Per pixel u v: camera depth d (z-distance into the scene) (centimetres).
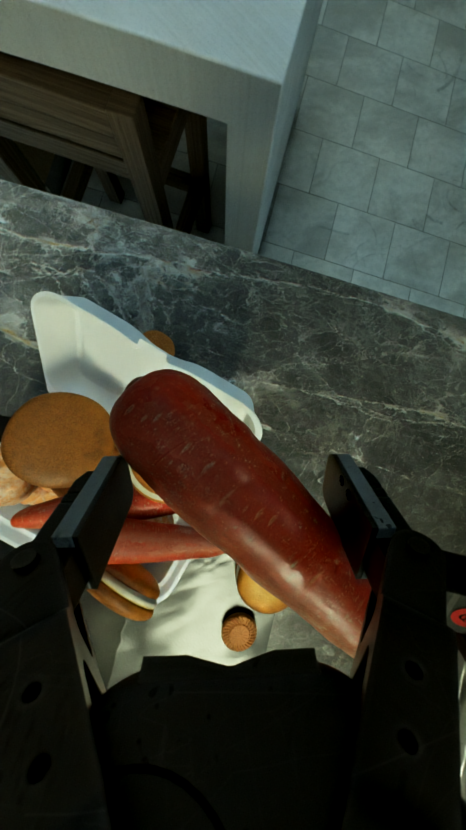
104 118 52.1
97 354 28.8
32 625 5.2
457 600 6.6
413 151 142.4
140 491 27.0
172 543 27.0
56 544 7.2
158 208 72.3
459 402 41.0
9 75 49.1
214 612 36.5
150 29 37.4
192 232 130.1
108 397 32.4
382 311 40.5
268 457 9.8
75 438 24.7
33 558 6.3
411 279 139.2
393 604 5.3
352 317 40.0
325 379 39.3
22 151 101.3
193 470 8.7
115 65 41.5
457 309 140.9
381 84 142.3
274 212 134.1
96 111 51.2
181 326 37.7
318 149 137.6
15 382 35.5
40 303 23.2
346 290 40.1
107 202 127.1
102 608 35.3
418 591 6.0
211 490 8.7
